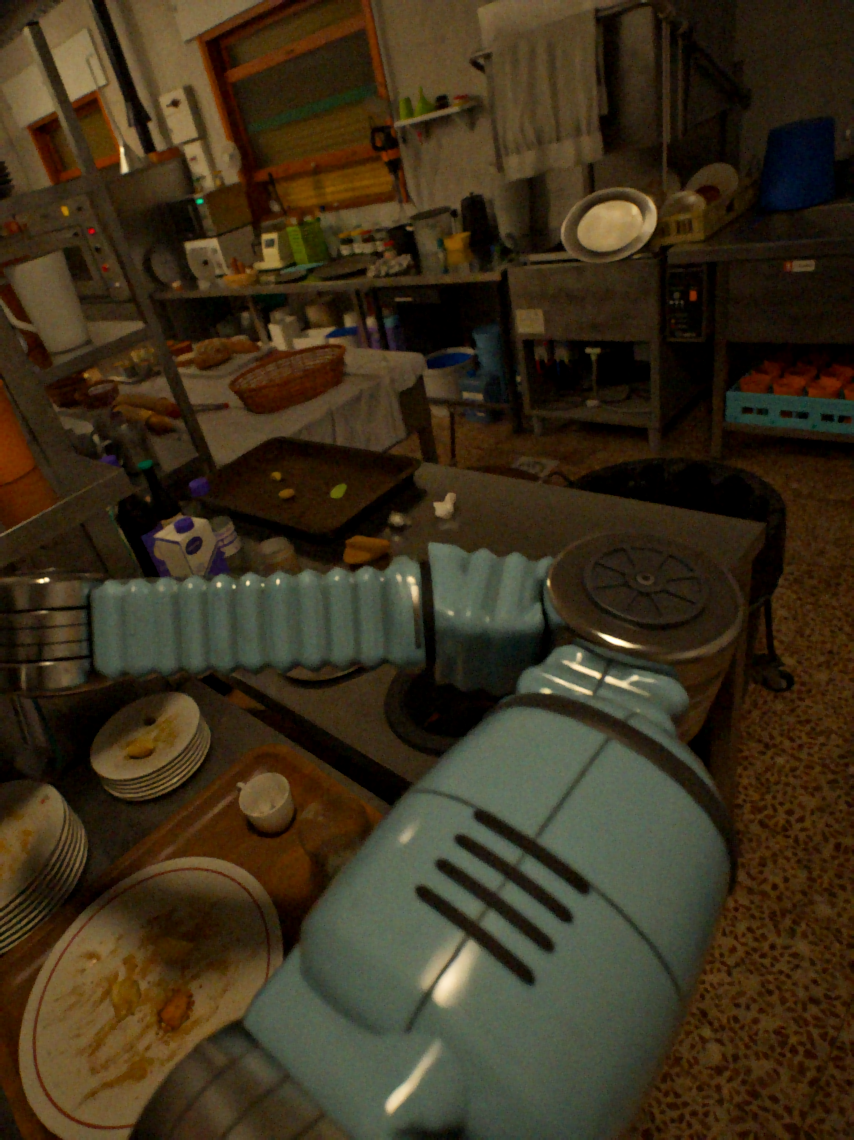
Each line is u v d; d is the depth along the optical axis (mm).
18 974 757
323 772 865
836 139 2661
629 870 228
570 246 2861
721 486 1661
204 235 4974
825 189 2564
